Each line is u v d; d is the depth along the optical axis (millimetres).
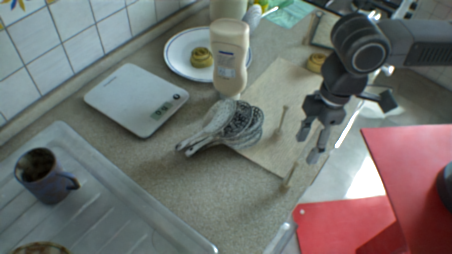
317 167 646
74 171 621
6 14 520
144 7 814
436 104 2060
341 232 1452
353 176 1668
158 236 547
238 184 616
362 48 318
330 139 694
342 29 340
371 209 1531
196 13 999
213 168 637
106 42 772
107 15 726
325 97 398
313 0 1122
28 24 569
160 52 864
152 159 644
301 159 658
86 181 608
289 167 639
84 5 656
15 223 543
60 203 573
